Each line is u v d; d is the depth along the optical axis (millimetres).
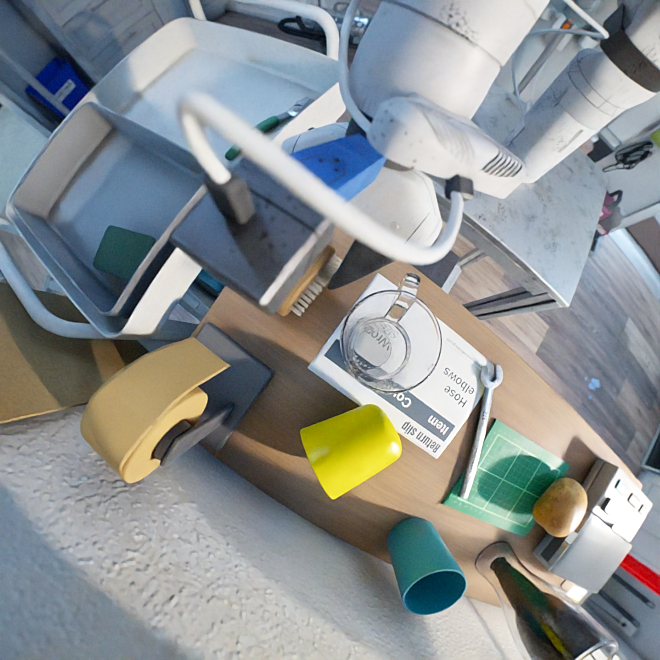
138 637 79
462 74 78
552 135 238
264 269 75
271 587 166
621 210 906
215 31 278
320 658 122
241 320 294
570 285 335
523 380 293
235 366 272
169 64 325
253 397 271
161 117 321
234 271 74
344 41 89
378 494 287
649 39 81
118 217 311
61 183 306
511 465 286
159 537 148
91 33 722
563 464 286
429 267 903
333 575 218
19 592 57
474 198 339
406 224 163
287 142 158
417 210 152
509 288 1158
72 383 194
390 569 274
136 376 144
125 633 76
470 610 251
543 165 290
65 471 134
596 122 187
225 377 271
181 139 319
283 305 258
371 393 291
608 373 1146
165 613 101
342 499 286
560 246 338
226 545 182
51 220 311
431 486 287
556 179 343
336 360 292
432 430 290
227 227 75
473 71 77
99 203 312
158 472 205
